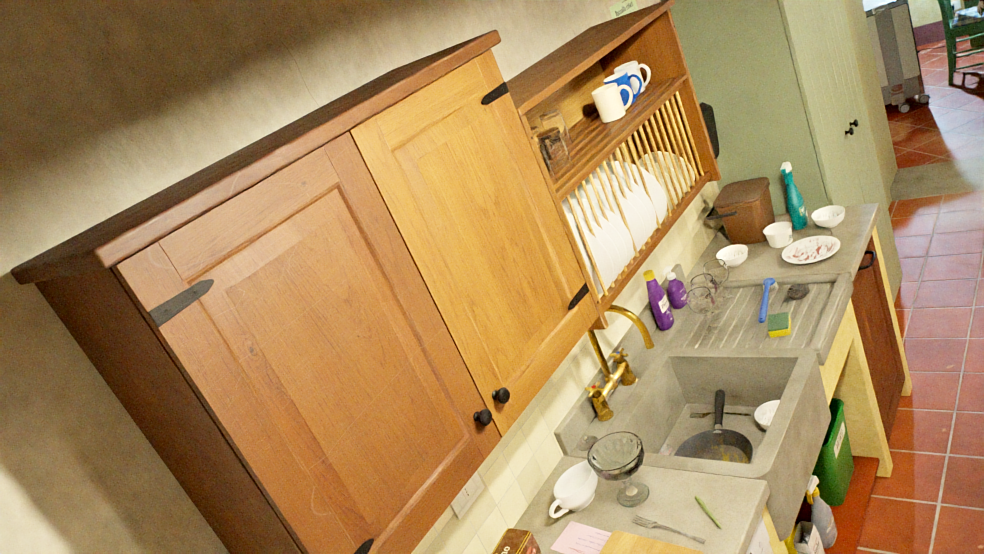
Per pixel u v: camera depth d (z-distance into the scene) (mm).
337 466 1187
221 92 1443
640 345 2541
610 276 1944
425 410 1342
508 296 1543
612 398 2358
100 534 1224
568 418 2199
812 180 2943
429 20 1901
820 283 2495
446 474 1370
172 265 1003
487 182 1517
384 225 1296
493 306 1505
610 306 2144
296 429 1139
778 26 2704
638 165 2121
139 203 1257
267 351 1106
